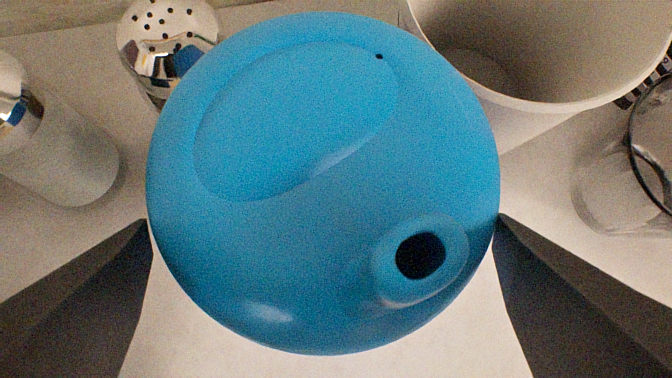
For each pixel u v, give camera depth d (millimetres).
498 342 233
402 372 229
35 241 236
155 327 229
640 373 79
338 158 119
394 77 125
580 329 93
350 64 123
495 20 239
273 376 227
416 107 123
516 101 152
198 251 114
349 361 229
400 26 180
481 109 128
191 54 169
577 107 153
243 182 116
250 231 114
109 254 106
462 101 125
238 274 112
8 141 169
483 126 125
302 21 129
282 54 124
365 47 127
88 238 237
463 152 120
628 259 244
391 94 123
